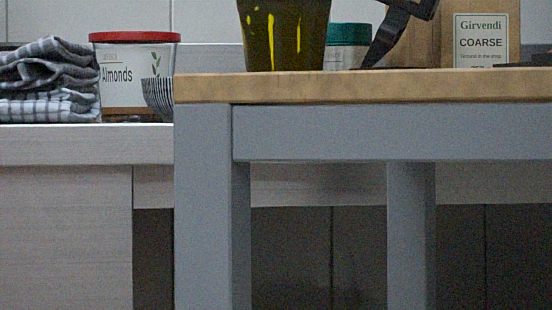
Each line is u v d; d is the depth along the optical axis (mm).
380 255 2004
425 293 1242
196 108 830
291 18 1442
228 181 825
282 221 1985
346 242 1997
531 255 2032
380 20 1997
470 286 2022
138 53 1611
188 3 1962
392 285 1251
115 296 1362
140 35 1606
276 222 1984
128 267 1363
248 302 851
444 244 2016
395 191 1248
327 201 1409
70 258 1356
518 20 1630
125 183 1361
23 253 1350
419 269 1243
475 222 2021
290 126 814
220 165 826
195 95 830
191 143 832
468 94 781
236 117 824
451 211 2016
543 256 2035
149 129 1338
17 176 1348
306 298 1992
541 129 771
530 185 1435
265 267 1983
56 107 1358
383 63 1978
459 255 2019
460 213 2018
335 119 806
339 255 1996
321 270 1994
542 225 2034
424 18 1550
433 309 1263
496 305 2027
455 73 783
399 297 1249
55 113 1357
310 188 1406
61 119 1359
